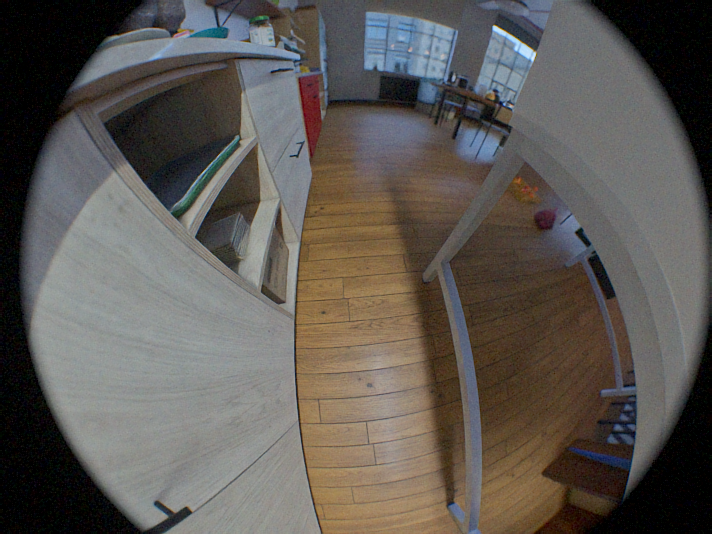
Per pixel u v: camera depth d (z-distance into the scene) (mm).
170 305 138
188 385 132
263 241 464
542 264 976
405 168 1399
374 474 417
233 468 126
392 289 839
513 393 570
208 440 118
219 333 229
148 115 138
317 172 1312
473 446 329
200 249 206
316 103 1293
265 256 452
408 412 567
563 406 464
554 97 99
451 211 1148
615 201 74
